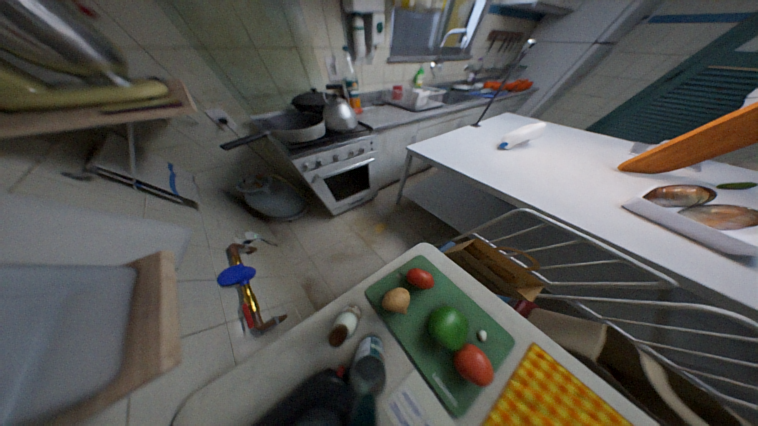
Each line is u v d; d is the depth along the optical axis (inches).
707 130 20.37
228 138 34.43
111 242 11.70
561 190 24.40
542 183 25.50
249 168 42.40
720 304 15.50
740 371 30.84
